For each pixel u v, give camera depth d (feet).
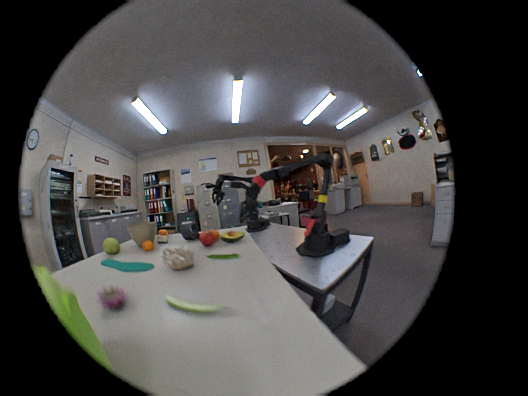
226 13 1.648
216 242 2.163
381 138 8.496
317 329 0.343
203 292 0.844
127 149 9.999
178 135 10.513
